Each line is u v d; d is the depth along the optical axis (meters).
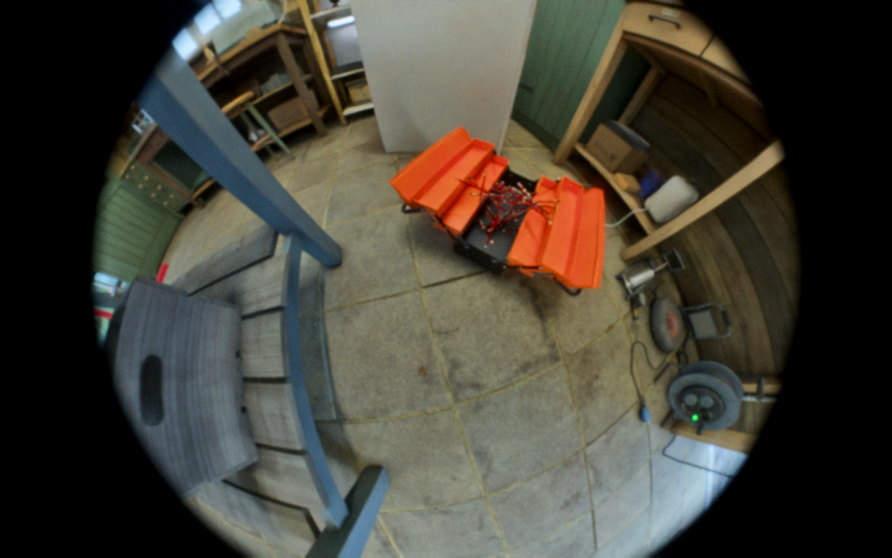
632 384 0.341
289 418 0.146
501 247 0.541
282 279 0.239
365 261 0.518
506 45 0.288
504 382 0.385
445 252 0.535
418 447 0.307
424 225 0.576
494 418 0.345
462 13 0.204
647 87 0.264
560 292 0.488
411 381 0.386
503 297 0.481
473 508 0.213
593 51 0.271
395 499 0.222
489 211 0.596
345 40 0.559
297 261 0.310
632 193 0.515
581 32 0.242
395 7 0.177
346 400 0.349
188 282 0.214
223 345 0.143
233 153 0.121
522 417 0.341
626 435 0.262
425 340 0.431
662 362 0.353
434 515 0.200
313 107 0.721
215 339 0.132
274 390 0.160
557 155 0.733
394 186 0.389
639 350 0.389
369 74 0.392
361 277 0.496
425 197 0.447
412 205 0.419
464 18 0.219
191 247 0.549
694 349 0.343
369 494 0.169
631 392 0.329
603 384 0.358
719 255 0.245
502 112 0.543
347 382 0.371
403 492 0.236
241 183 0.158
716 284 0.266
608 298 0.478
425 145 0.738
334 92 0.736
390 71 0.393
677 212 0.354
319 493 0.096
